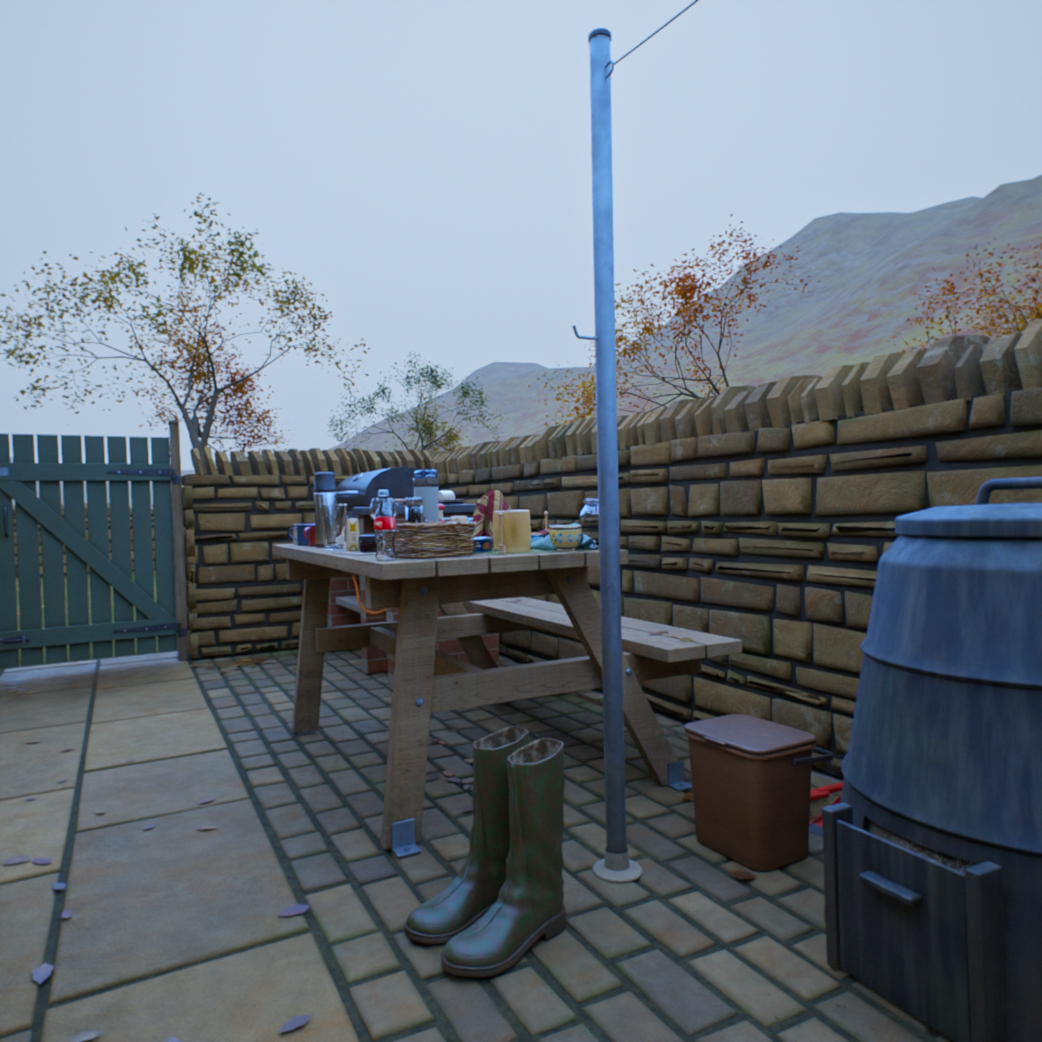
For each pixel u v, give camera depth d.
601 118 1.776
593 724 3.107
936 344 2.164
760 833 1.819
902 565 1.453
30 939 1.643
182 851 2.030
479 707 3.418
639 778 2.476
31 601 4.368
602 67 1.773
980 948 1.204
